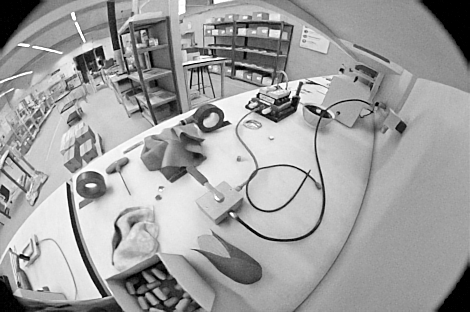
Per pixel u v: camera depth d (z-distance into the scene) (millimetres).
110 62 2564
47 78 3091
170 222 301
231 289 209
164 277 155
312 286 201
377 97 953
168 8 742
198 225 301
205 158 428
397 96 392
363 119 719
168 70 1434
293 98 596
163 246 262
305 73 2511
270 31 1982
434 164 94
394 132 339
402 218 132
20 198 783
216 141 482
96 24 2616
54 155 1563
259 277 198
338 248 255
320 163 434
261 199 350
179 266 178
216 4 2237
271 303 184
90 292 134
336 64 1893
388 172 278
